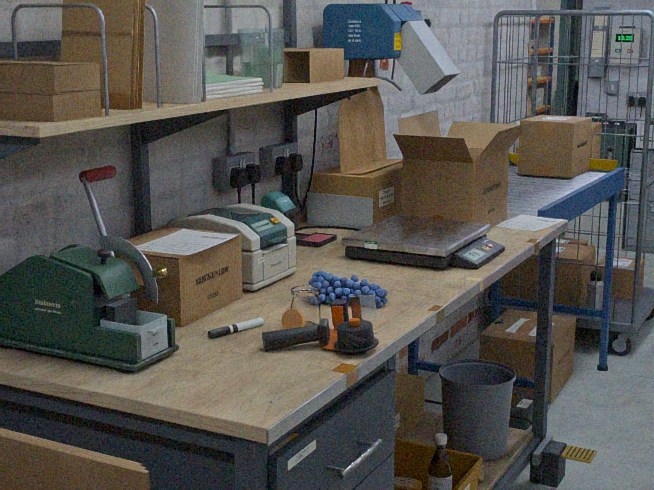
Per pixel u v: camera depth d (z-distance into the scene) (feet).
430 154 9.623
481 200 9.770
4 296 6.472
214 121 8.930
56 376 6.040
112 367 6.191
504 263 8.733
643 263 16.675
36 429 6.340
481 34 14.899
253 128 9.549
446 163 9.631
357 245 8.735
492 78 15.166
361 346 6.354
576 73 23.362
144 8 6.510
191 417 5.512
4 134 5.734
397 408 10.646
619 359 15.053
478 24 14.741
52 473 5.099
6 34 6.666
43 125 5.640
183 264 6.909
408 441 9.741
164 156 8.342
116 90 6.530
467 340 15.752
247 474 5.453
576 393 13.722
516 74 16.174
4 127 5.722
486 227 9.240
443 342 14.806
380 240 8.677
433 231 9.026
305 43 10.236
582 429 12.546
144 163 7.878
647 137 14.295
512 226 10.200
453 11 13.759
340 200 10.069
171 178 8.459
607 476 11.282
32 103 5.848
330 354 6.419
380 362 6.517
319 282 7.489
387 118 12.223
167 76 6.984
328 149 10.952
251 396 5.723
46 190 7.165
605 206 21.837
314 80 8.900
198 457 5.767
